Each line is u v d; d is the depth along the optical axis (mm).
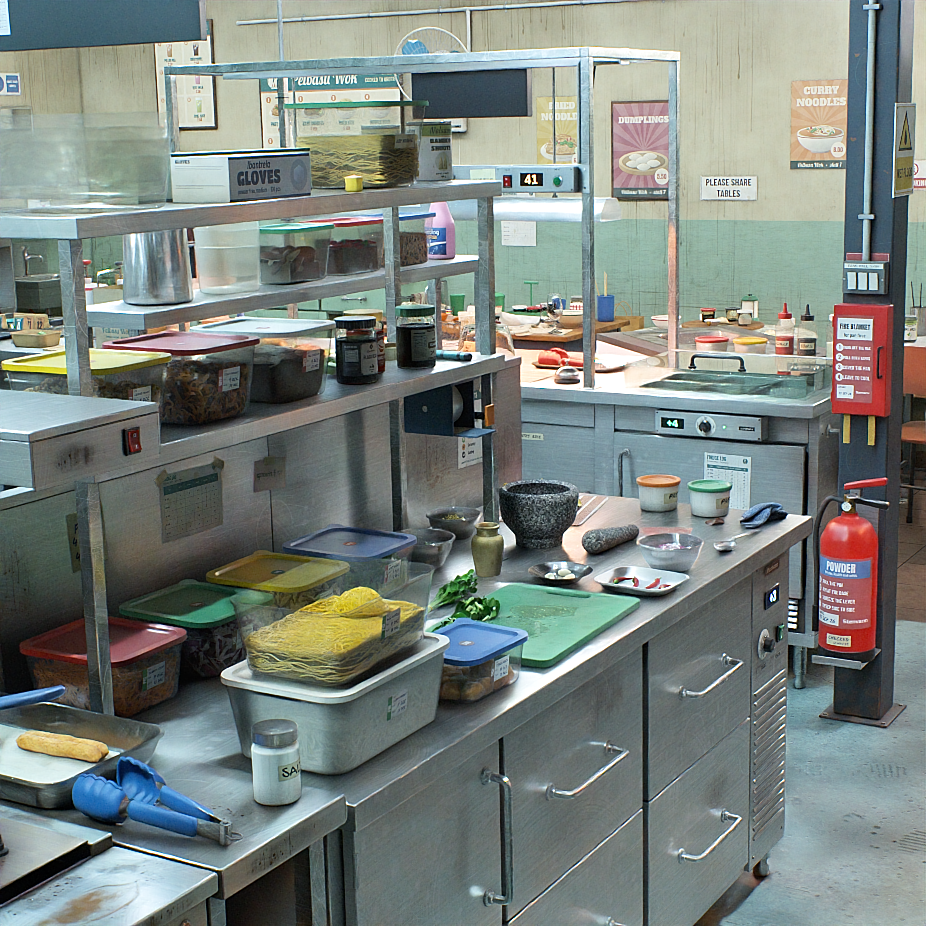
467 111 6019
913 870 3895
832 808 4251
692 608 3159
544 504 3439
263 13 9630
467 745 2453
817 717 4891
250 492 3152
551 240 8963
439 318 4064
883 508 4585
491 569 3283
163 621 2713
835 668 4867
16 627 2659
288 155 2718
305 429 3287
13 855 1954
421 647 2479
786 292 8353
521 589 3146
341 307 9125
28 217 2321
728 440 5079
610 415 5242
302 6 9487
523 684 2661
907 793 4334
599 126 8699
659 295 8705
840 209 8137
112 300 6254
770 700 3688
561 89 8769
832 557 4620
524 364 5758
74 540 2755
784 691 3756
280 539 3247
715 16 8274
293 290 3299
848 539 4593
